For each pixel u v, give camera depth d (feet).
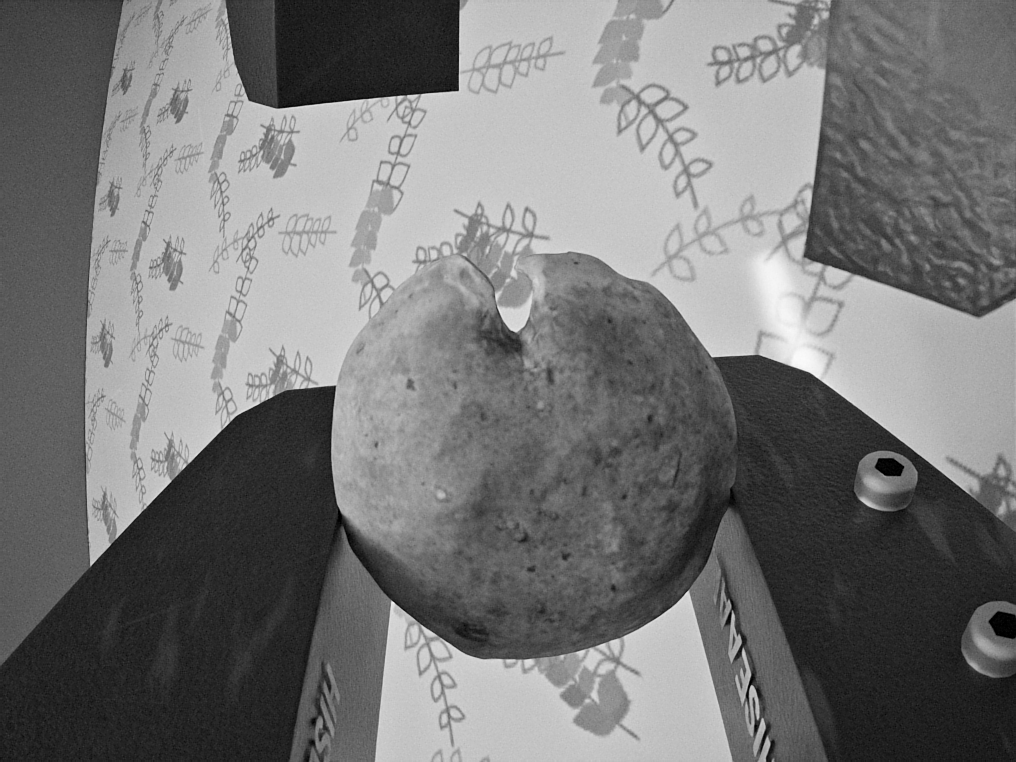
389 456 0.219
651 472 0.219
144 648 0.194
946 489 0.227
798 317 0.632
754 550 0.213
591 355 0.211
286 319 1.205
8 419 1.779
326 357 1.111
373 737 0.253
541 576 0.223
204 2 1.759
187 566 0.222
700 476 0.226
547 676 0.768
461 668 0.853
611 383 0.213
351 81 0.293
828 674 0.173
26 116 2.060
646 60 0.773
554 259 0.226
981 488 0.507
